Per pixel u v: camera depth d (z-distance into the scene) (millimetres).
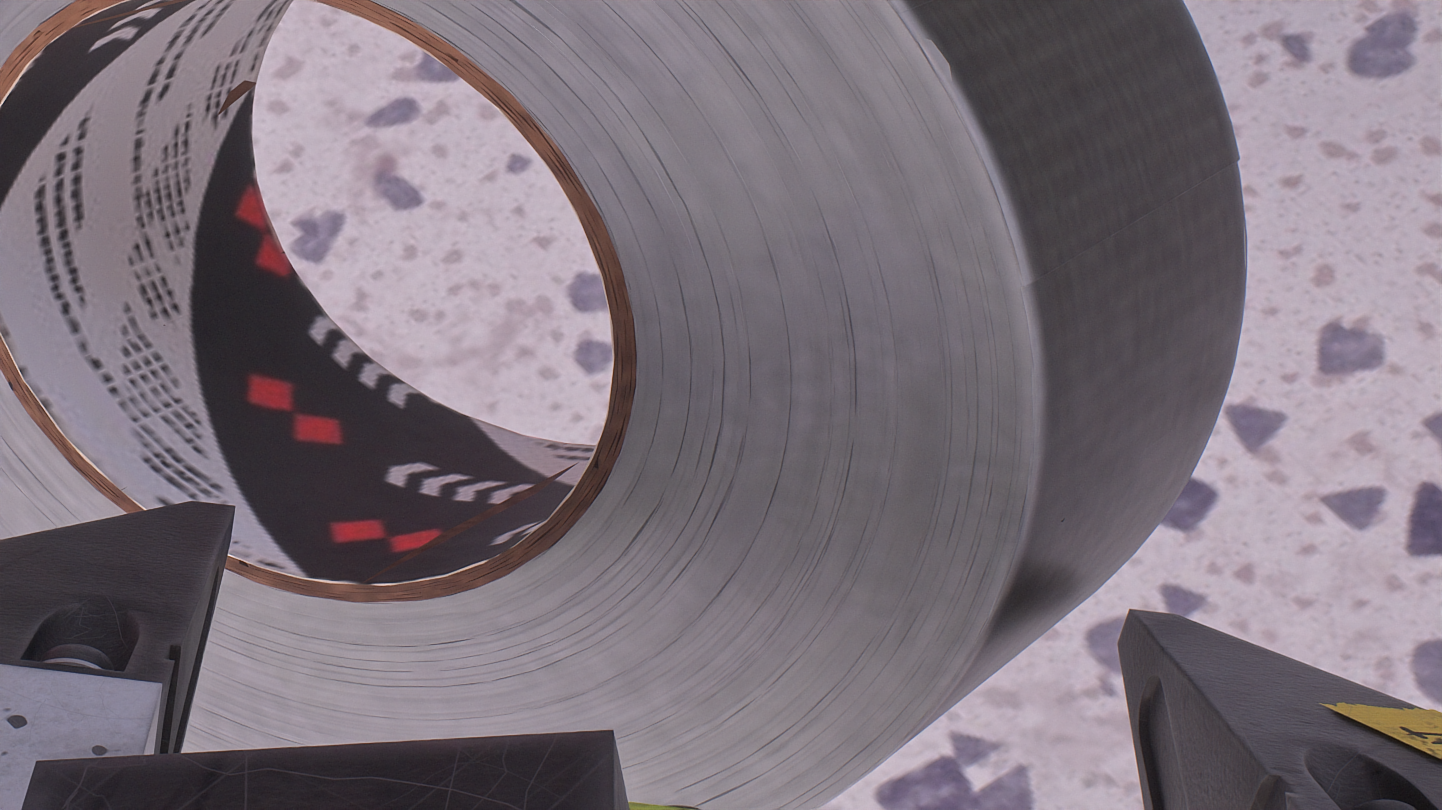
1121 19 254
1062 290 237
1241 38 447
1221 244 262
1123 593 435
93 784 97
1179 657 262
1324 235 439
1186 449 269
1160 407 257
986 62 236
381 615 282
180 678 242
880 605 249
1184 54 260
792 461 250
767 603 256
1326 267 438
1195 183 257
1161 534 435
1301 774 230
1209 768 245
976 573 243
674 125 246
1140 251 249
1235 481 435
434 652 280
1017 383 235
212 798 95
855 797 436
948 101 231
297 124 470
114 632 241
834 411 246
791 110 239
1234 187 264
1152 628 272
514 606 272
